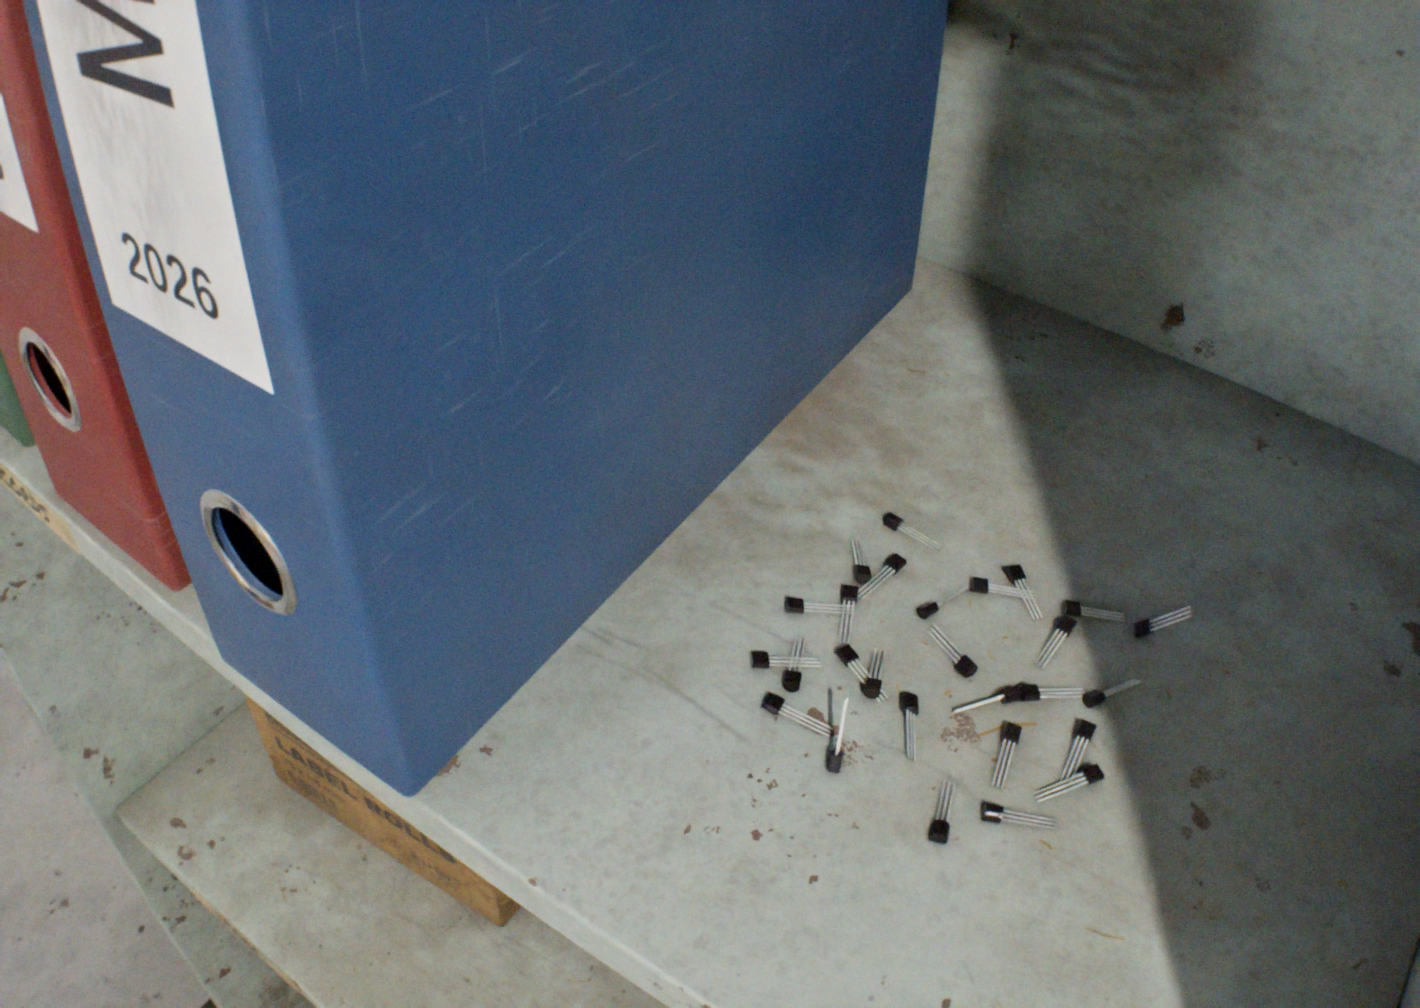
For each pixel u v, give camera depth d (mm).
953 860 276
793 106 320
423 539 250
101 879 752
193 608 329
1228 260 404
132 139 192
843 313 412
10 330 310
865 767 296
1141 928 261
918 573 348
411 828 582
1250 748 300
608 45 238
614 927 261
